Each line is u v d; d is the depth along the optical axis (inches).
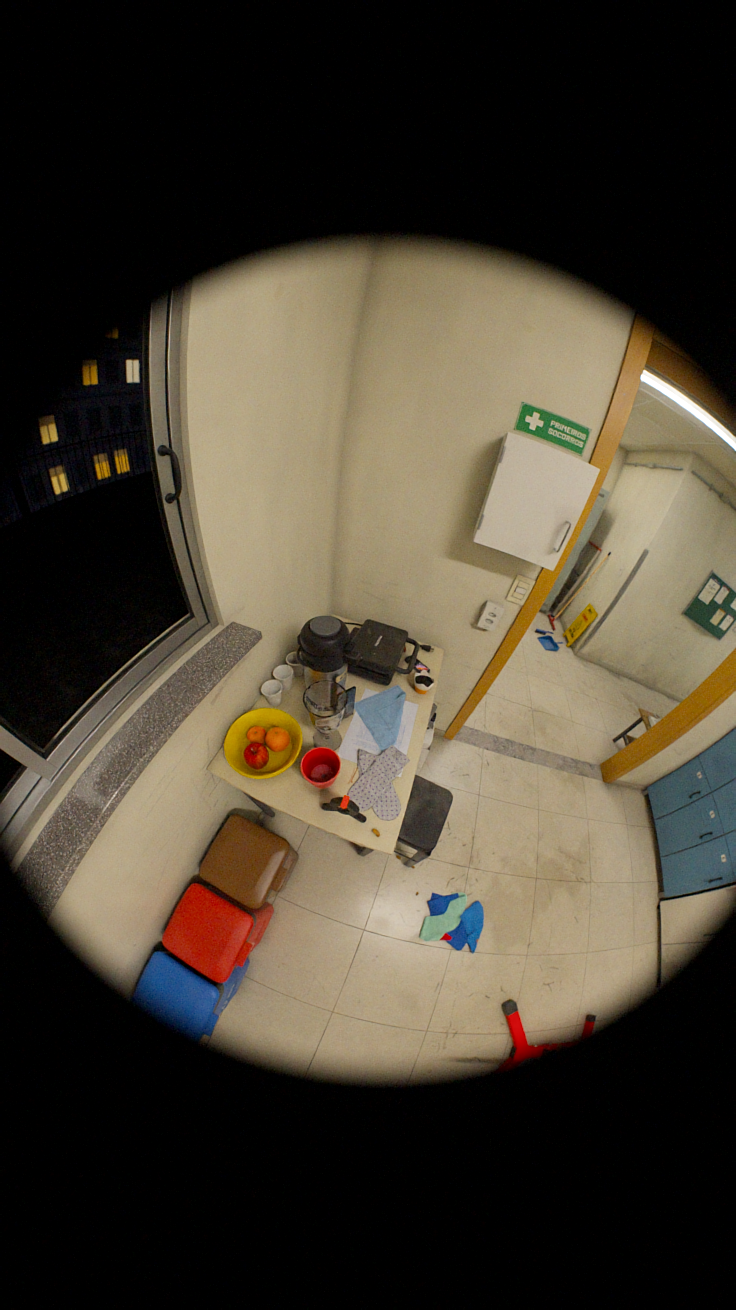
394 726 33.98
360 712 35.01
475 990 24.76
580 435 20.40
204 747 24.60
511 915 36.22
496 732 71.11
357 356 20.99
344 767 29.06
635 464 71.35
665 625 81.31
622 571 82.83
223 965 15.46
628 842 46.79
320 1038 16.25
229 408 12.77
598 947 27.73
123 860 13.39
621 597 83.90
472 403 22.45
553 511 24.36
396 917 35.73
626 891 36.71
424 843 33.26
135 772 12.23
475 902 38.16
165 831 19.31
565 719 78.45
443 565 38.42
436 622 45.63
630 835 48.28
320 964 27.28
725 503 41.19
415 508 33.92
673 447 45.72
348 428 28.33
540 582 34.53
